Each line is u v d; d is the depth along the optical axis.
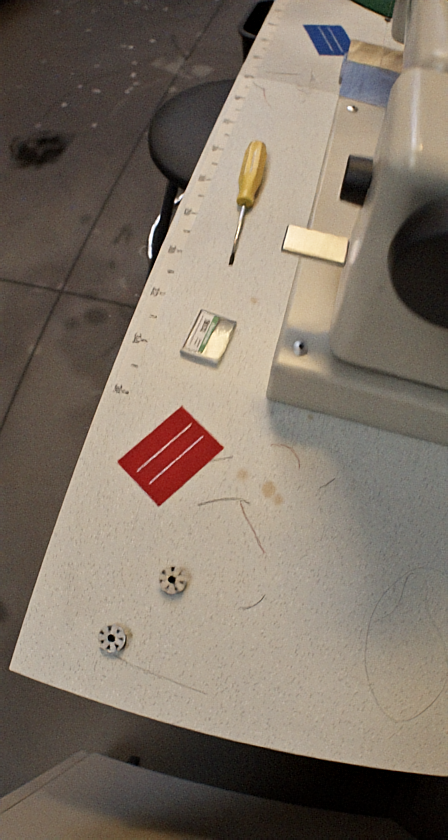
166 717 0.402
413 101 0.275
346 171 0.325
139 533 0.457
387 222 0.296
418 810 0.848
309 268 0.479
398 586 0.440
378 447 0.485
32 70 1.832
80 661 0.417
